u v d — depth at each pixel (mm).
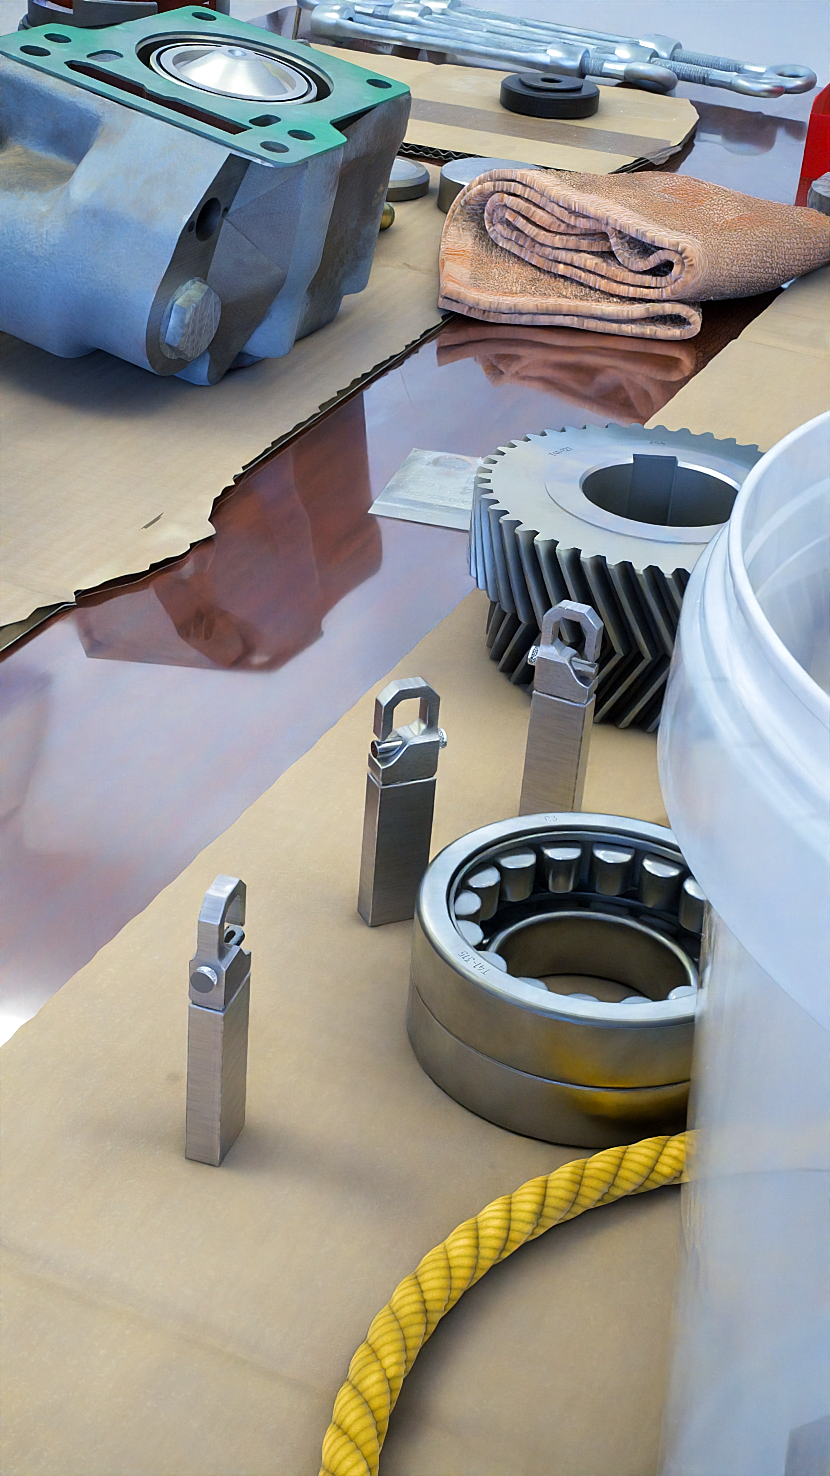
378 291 995
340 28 1452
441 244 1046
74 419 832
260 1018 499
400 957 524
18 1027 509
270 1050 489
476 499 638
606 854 509
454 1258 420
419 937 474
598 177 1035
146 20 904
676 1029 449
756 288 1010
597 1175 445
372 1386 389
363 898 535
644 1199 454
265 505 783
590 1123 462
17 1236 432
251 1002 504
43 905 553
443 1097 479
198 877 548
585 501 632
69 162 833
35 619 689
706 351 966
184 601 711
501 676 655
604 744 623
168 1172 451
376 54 1447
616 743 624
